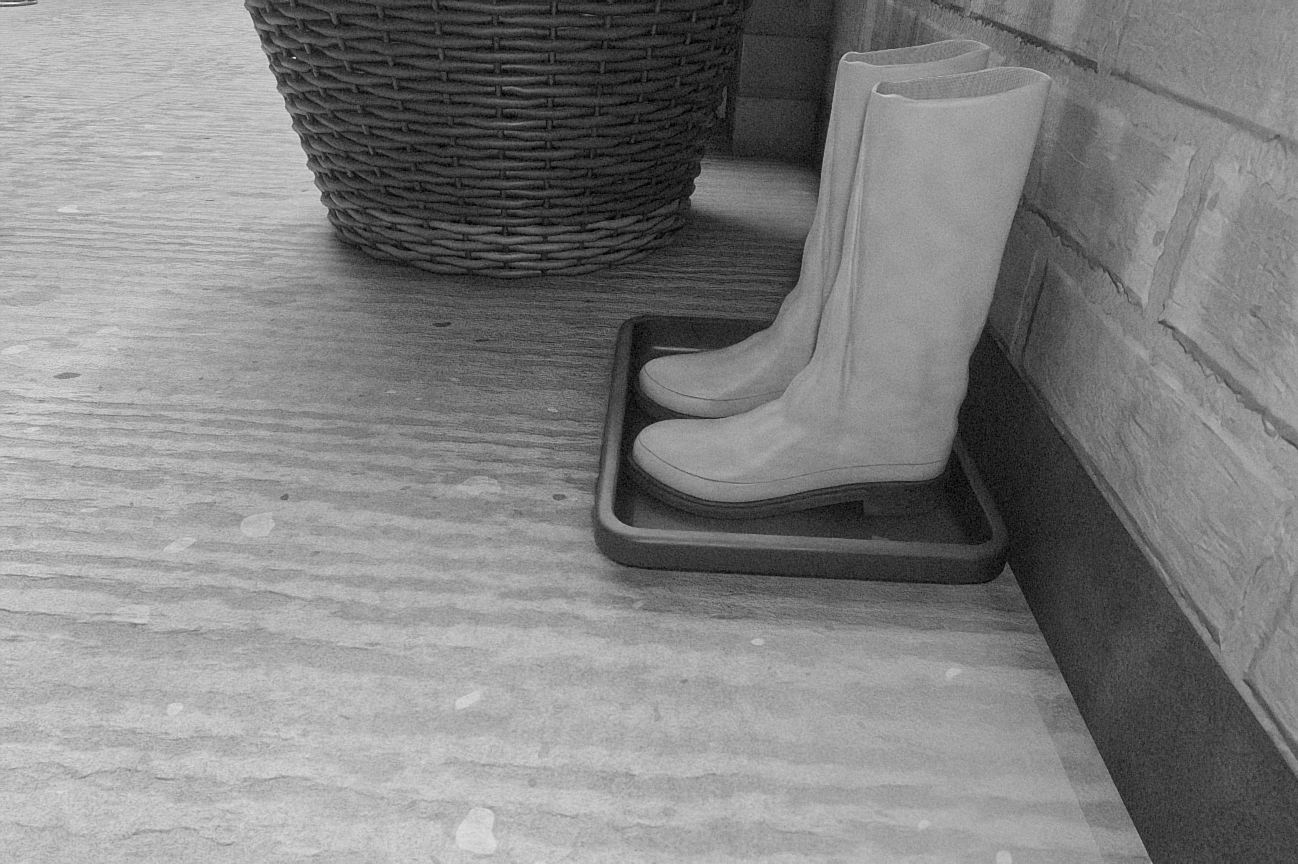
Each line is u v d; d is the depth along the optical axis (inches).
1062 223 17.26
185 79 58.64
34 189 37.59
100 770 13.55
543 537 18.96
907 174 16.16
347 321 27.68
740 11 30.36
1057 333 17.25
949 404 18.74
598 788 13.72
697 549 17.20
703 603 17.42
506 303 29.39
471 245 30.14
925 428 18.79
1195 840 12.02
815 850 12.98
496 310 28.87
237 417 22.54
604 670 15.81
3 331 26.08
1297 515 10.54
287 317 27.74
